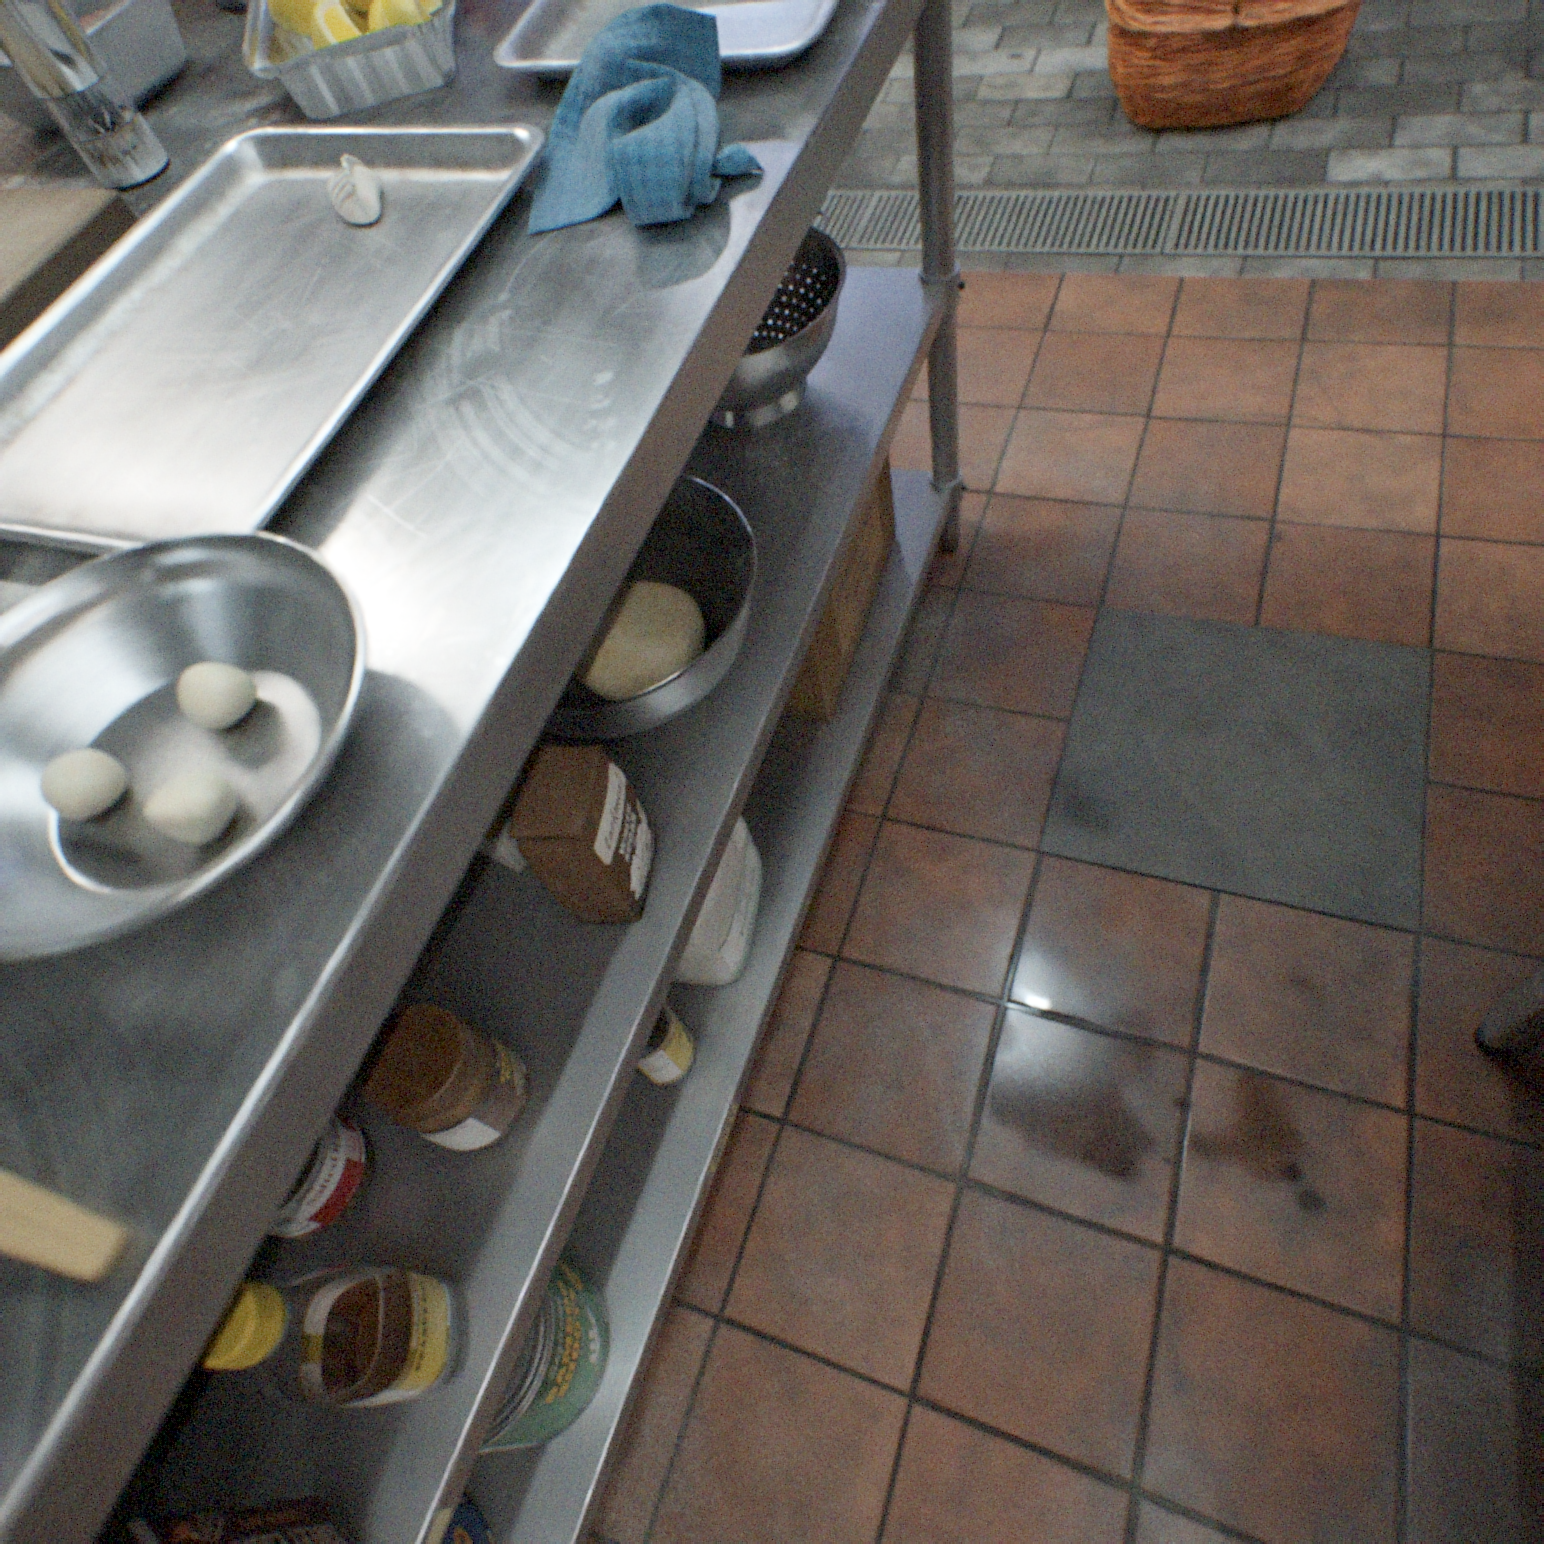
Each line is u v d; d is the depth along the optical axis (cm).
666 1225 96.7
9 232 71.1
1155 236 187.8
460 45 80.9
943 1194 106.7
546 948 79.8
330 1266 69.8
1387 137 189.0
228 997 38.3
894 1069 114.5
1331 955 112.7
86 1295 33.3
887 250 199.9
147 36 82.6
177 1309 34.7
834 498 101.0
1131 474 156.5
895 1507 93.7
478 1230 69.3
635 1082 104.6
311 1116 38.8
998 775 132.3
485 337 58.9
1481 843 116.4
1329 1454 90.4
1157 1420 93.7
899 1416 97.2
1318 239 178.9
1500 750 121.9
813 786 119.9
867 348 112.7
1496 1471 88.0
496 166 68.5
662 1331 104.7
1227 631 137.8
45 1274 33.9
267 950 39.1
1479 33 200.4
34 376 63.3
